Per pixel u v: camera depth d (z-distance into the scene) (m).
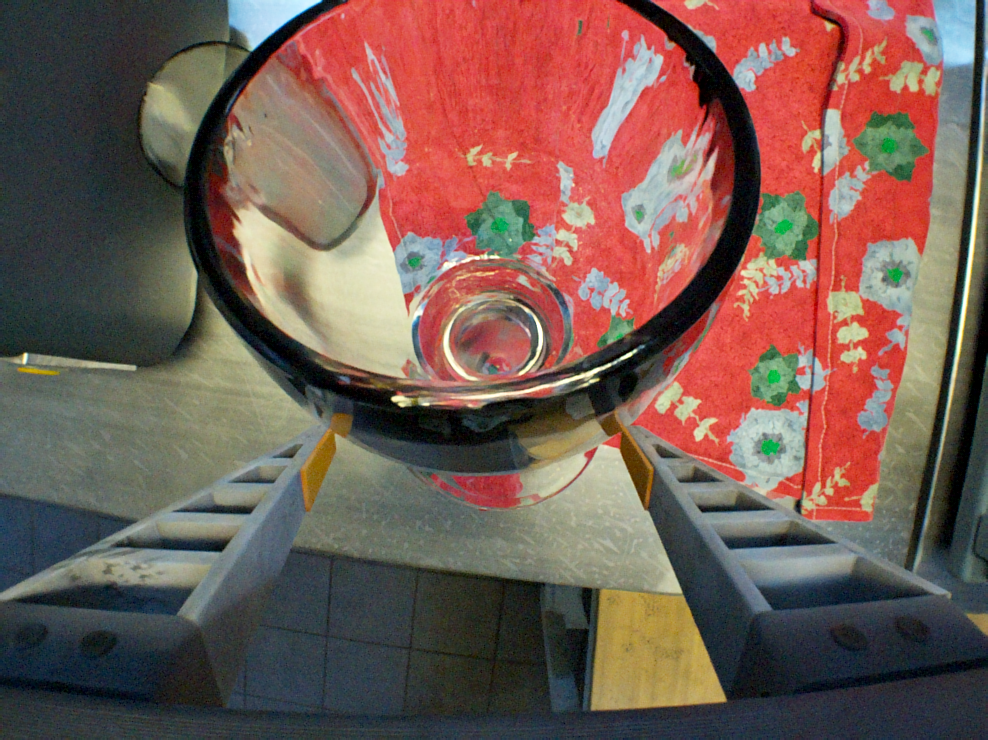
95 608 0.079
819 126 0.302
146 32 0.220
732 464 0.316
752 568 0.083
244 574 0.082
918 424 0.318
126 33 0.209
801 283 0.308
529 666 1.239
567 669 0.891
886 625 0.067
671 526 0.104
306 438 0.126
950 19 0.300
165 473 0.322
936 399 0.317
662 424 0.315
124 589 0.079
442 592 1.227
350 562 1.223
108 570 0.078
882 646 0.064
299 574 1.226
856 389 0.308
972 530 0.294
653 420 0.315
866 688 0.051
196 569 0.078
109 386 0.319
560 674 0.876
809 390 0.312
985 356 0.315
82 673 0.056
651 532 0.324
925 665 0.061
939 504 0.322
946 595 0.073
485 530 0.324
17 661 0.057
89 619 0.064
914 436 0.319
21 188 0.179
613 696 0.504
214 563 0.078
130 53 0.214
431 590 1.227
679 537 0.099
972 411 0.317
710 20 0.284
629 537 0.324
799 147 0.303
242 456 0.321
